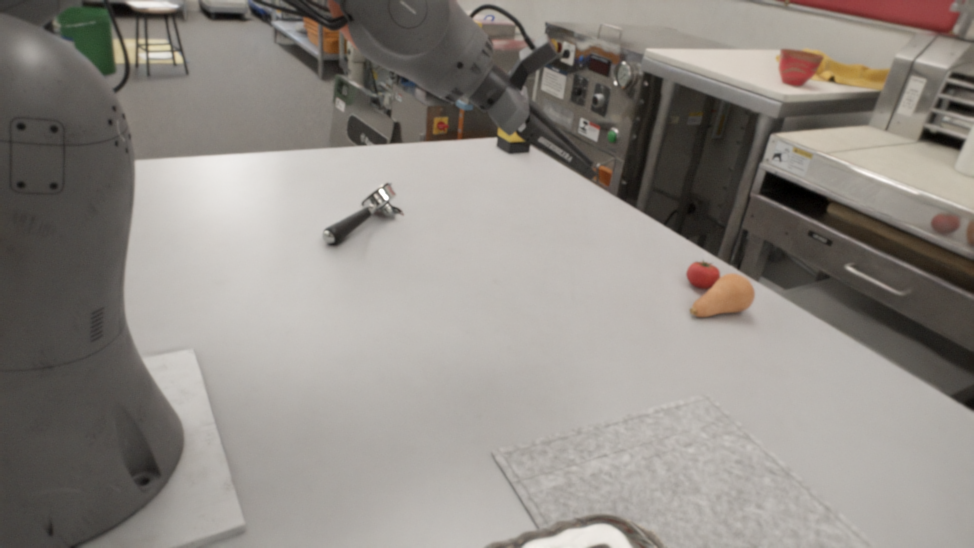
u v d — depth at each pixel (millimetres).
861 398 972
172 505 655
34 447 570
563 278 1193
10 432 558
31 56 478
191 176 1404
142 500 647
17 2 569
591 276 1212
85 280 546
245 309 992
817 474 819
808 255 1492
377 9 716
